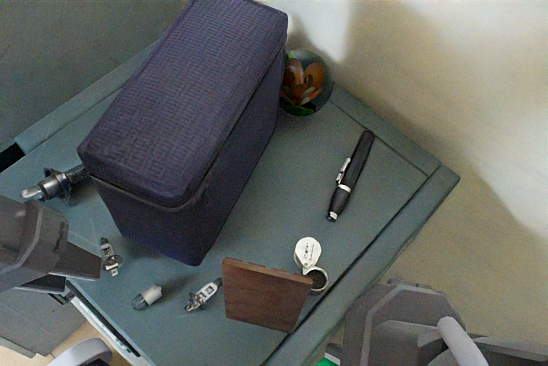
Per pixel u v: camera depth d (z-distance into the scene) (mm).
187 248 478
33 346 1251
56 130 601
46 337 1274
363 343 230
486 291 824
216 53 436
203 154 399
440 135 654
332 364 306
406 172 616
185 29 448
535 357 144
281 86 544
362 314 236
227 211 530
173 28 450
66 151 589
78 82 780
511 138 577
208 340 508
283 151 614
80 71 768
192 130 403
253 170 584
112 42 781
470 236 755
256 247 557
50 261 368
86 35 731
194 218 437
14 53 657
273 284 395
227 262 378
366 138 613
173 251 488
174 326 511
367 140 612
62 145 592
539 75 499
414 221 588
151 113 405
